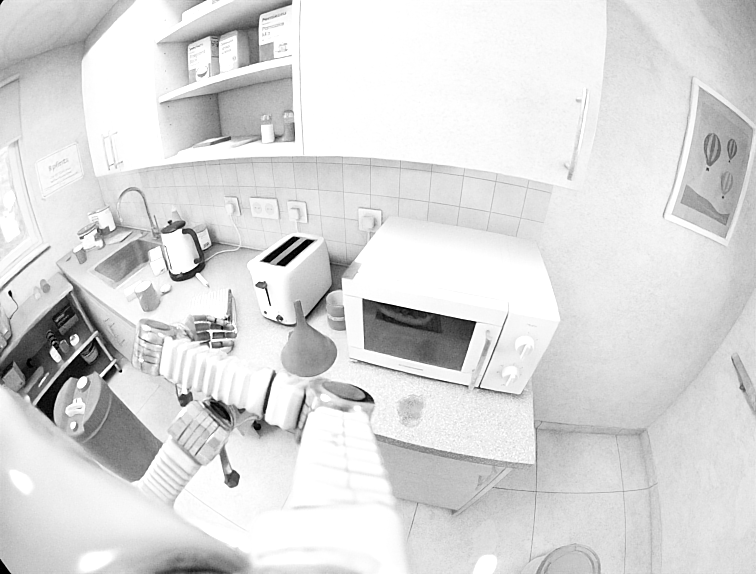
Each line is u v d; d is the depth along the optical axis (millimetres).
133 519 58
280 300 783
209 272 1075
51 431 76
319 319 879
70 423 580
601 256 810
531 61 366
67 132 976
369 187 926
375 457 214
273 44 548
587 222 771
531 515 990
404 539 103
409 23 385
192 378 313
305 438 223
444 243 732
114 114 654
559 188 749
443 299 551
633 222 708
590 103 369
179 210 1260
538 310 522
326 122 537
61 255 1197
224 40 551
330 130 546
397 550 91
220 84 609
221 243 1287
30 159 719
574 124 402
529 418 600
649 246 722
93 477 63
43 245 996
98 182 1406
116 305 858
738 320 640
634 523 779
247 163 997
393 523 110
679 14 259
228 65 594
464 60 403
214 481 1073
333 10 394
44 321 1060
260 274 761
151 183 1220
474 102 442
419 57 420
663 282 759
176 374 304
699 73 342
